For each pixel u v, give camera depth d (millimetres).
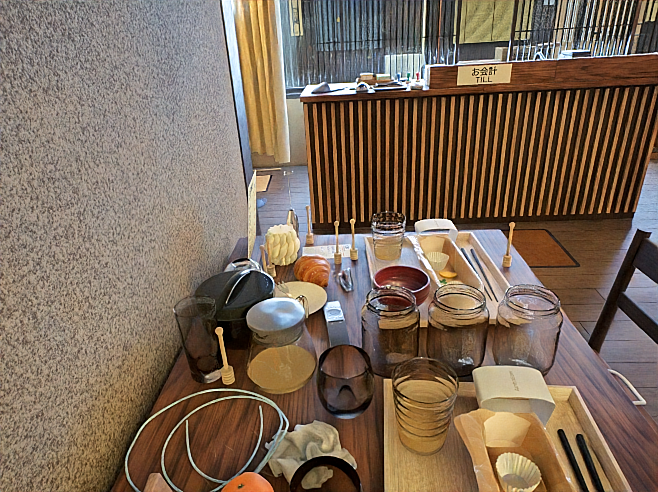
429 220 1155
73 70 582
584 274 2348
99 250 629
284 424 671
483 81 2598
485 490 483
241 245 1250
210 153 1145
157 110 835
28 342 487
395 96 2649
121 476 606
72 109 577
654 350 1795
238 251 1217
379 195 2941
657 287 2200
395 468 587
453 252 1046
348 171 2896
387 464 576
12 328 465
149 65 807
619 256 2501
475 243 1145
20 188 482
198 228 1038
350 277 1055
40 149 515
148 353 768
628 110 2657
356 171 2893
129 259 713
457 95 2663
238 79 1441
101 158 641
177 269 906
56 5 552
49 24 538
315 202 2999
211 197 1142
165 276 847
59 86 553
